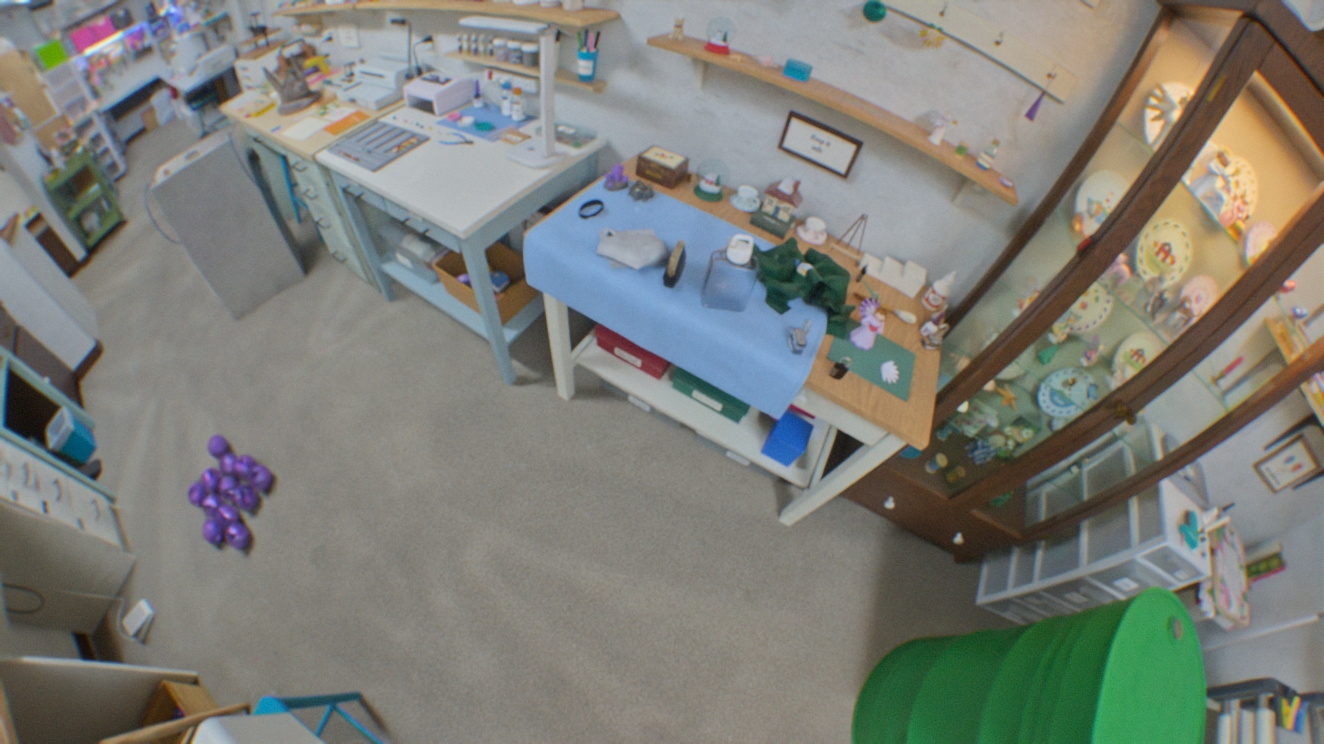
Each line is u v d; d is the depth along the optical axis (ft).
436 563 3.727
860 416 2.712
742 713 3.406
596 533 4.261
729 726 3.315
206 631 2.371
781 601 4.136
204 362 4.143
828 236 3.703
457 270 4.810
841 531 4.694
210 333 4.419
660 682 3.496
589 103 3.927
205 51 6.679
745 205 3.705
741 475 4.923
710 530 4.487
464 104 4.245
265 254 4.560
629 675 3.491
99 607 1.595
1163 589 1.661
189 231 3.290
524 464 4.541
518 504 4.274
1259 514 2.322
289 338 4.747
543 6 2.978
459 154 3.597
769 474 4.986
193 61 6.448
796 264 3.043
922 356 3.042
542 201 3.895
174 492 3.041
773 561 4.384
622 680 3.452
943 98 2.482
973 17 1.931
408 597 3.457
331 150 3.393
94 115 4.043
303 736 1.434
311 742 1.438
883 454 2.989
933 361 3.035
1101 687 1.300
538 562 3.972
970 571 4.566
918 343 3.116
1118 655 1.429
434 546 3.820
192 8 5.569
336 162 3.335
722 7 2.730
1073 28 1.603
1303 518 1.757
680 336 2.936
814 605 4.150
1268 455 2.001
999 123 2.376
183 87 5.306
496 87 4.238
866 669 3.774
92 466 2.413
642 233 3.251
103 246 4.574
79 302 3.105
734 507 4.683
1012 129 2.348
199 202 3.224
